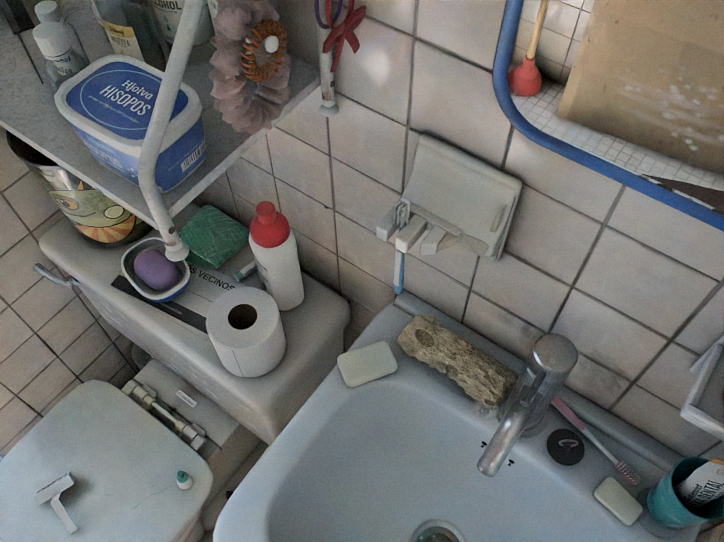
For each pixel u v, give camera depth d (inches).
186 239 42.04
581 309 28.55
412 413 36.36
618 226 23.64
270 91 22.39
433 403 34.60
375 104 27.20
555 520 34.06
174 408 50.83
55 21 23.13
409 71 24.61
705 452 30.70
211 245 41.68
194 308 40.25
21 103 26.39
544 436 32.94
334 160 32.34
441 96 24.51
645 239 23.29
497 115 23.43
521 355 34.64
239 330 35.09
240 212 44.25
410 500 36.26
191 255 42.07
